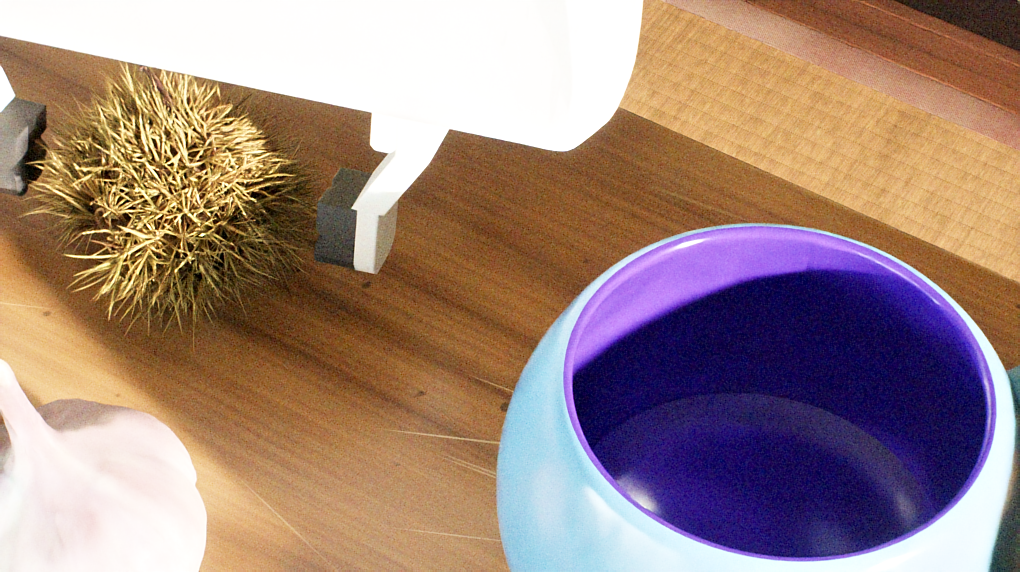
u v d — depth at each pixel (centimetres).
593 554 47.0
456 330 57.6
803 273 52.8
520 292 58.4
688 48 166.4
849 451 54.7
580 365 53.2
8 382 48.0
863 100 163.5
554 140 52.1
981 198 157.8
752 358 55.2
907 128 161.9
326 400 56.1
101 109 58.1
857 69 165.1
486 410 56.0
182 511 50.0
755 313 54.4
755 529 53.3
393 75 52.2
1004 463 47.7
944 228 156.0
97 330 57.3
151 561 49.4
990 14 166.2
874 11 169.5
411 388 56.4
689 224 60.0
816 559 45.7
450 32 51.4
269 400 56.0
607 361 53.9
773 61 165.8
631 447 54.6
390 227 56.7
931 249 59.7
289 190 57.2
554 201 60.4
